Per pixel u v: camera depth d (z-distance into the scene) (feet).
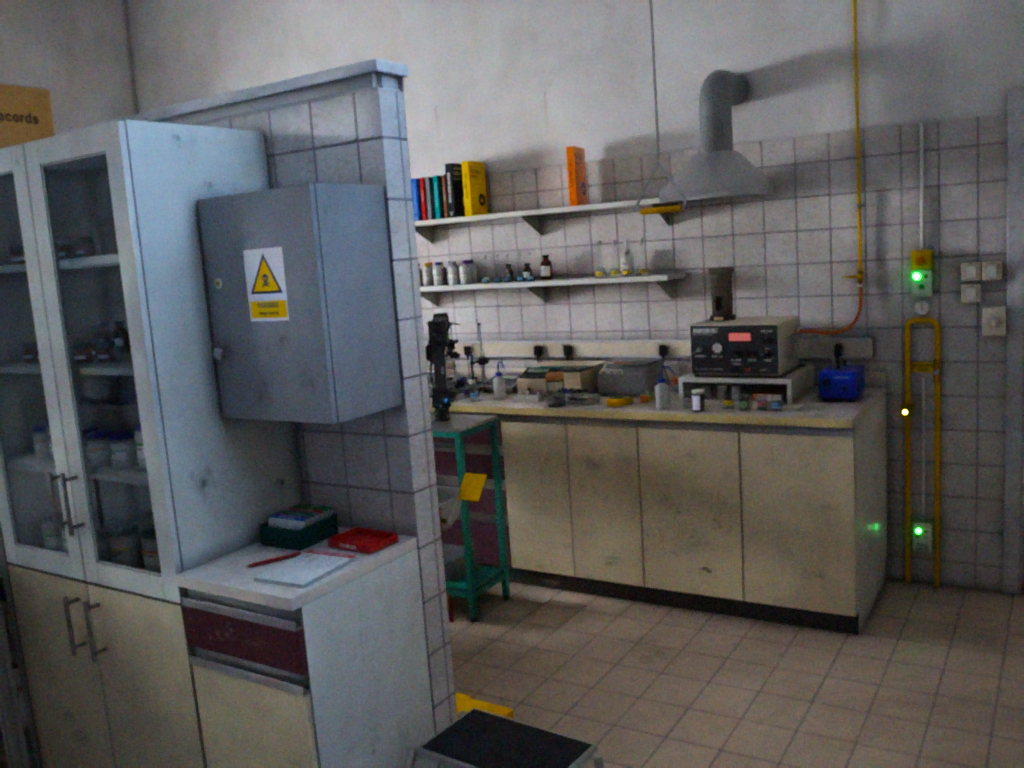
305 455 8.267
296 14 17.840
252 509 7.839
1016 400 12.217
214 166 7.416
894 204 12.676
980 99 11.917
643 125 14.458
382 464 7.787
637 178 14.633
